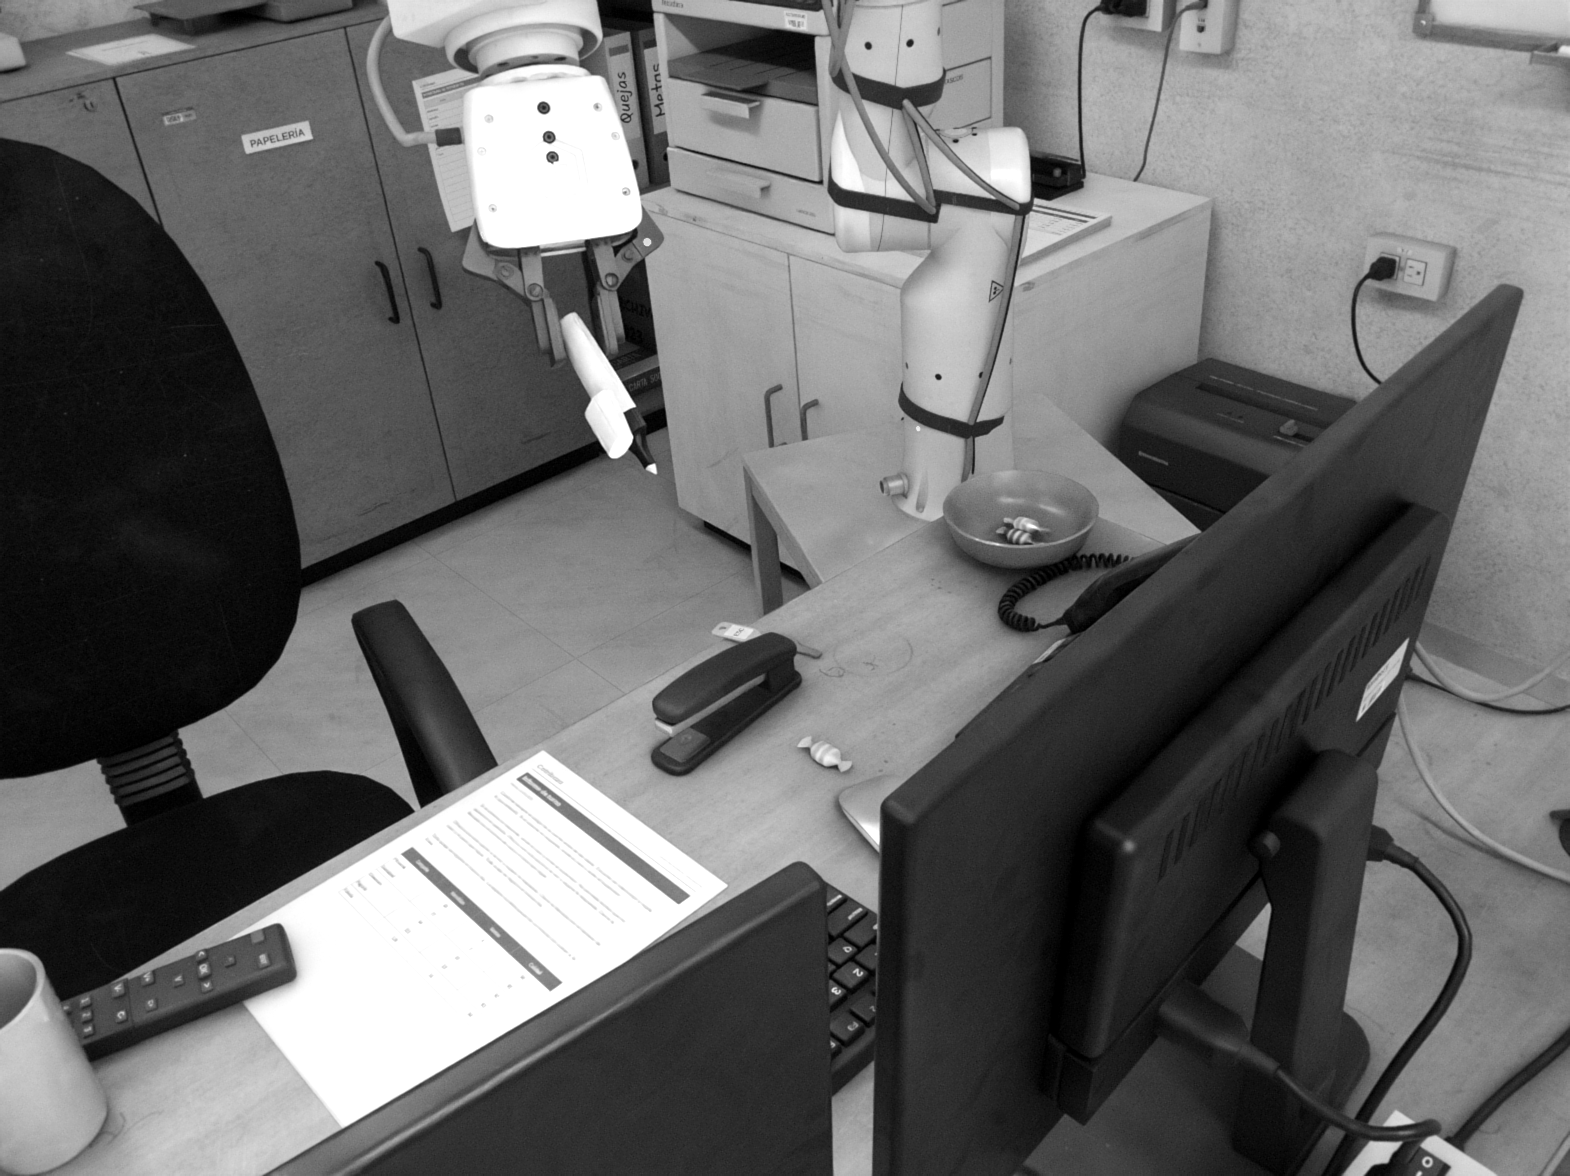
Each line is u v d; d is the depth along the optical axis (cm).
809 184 211.2
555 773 103.0
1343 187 201.5
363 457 262.5
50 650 128.4
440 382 267.9
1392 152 193.7
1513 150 181.1
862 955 83.2
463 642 250.1
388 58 236.7
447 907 92.1
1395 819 92.6
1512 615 209.7
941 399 148.4
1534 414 194.0
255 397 130.0
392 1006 85.2
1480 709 101.5
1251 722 53.8
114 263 120.6
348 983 87.0
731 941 36.0
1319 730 61.5
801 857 93.8
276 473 132.1
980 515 127.5
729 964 36.3
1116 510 155.4
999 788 42.9
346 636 254.7
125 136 213.1
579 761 104.2
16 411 121.1
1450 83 183.6
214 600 133.7
